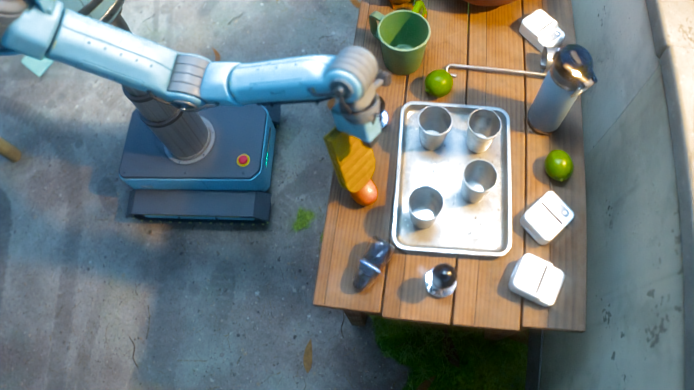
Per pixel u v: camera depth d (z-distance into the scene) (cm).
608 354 103.3
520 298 101.5
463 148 113.2
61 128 212.1
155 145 177.8
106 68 84.8
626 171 105.6
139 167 175.3
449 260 105.1
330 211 110.2
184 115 154.3
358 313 142.1
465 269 104.3
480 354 170.2
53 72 223.7
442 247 105.8
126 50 85.2
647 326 87.4
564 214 103.8
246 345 176.0
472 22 125.2
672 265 81.1
